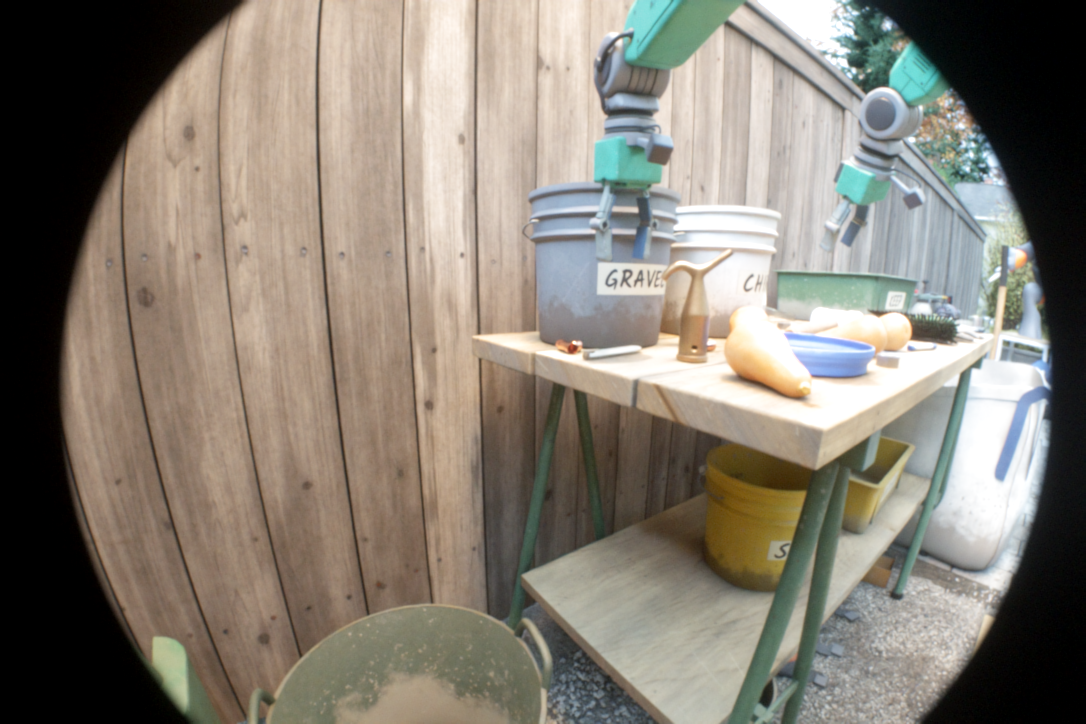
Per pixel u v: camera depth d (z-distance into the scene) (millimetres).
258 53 551
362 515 812
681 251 802
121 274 515
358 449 782
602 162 509
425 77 706
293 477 723
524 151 849
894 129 517
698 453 1453
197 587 653
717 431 405
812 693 893
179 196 541
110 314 516
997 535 1159
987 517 1177
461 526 951
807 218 1585
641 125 477
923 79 452
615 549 986
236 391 643
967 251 3926
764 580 826
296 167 627
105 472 543
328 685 685
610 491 1223
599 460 1170
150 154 501
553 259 655
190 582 647
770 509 773
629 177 500
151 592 605
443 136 750
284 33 563
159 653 494
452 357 854
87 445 521
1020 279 5262
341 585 812
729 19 1095
